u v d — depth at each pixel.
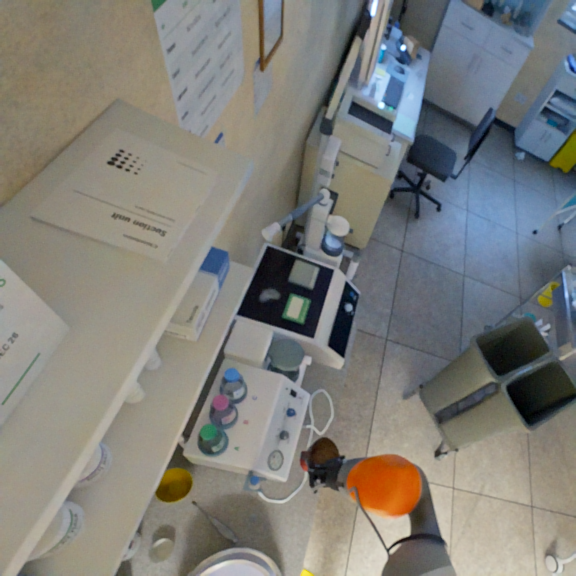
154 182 0.506
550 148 4.530
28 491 0.330
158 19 0.606
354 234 2.744
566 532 2.450
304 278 1.465
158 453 0.631
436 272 3.108
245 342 1.074
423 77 2.964
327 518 1.956
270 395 1.083
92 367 0.388
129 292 0.436
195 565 0.978
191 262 0.482
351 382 2.363
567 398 1.873
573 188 4.724
